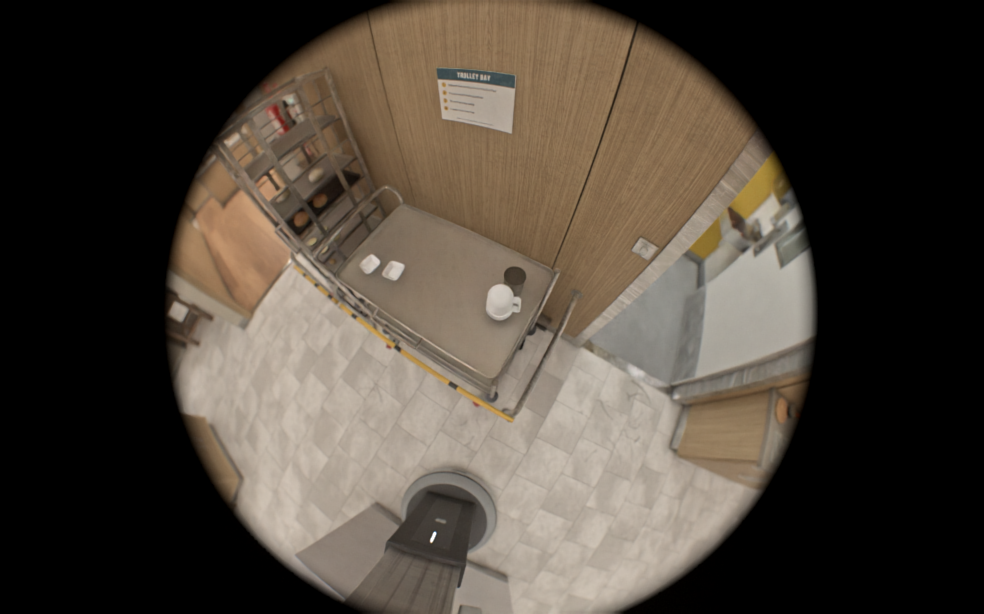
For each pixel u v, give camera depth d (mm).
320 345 1795
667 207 611
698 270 2167
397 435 1548
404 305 965
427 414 1618
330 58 595
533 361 1782
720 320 1358
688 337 1719
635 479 1400
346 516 1258
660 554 1092
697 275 2138
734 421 982
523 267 1041
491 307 844
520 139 706
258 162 745
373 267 1033
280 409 1550
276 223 1092
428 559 561
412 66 581
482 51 468
